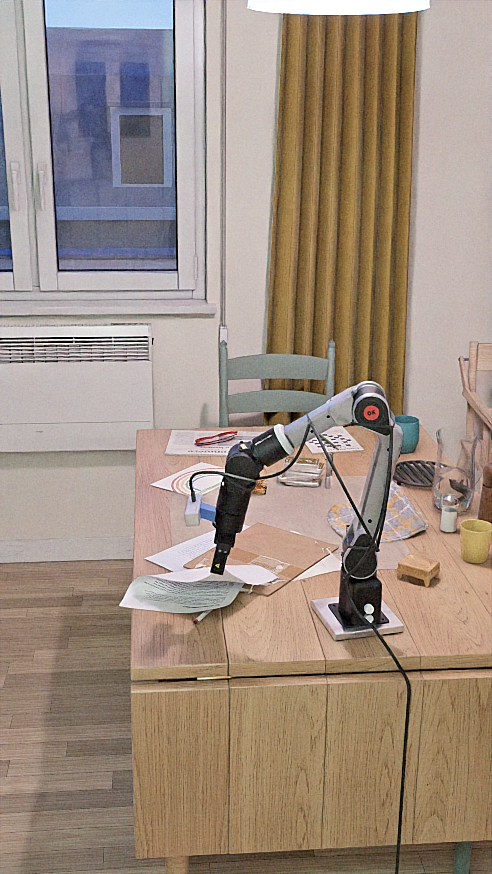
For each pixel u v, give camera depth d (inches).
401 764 71.71
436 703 70.31
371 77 126.10
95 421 140.90
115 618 134.65
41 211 136.56
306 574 81.85
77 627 132.33
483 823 74.03
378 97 127.09
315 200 130.25
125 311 138.30
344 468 105.12
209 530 89.88
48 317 139.21
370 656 70.17
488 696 70.49
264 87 131.96
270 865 92.22
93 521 149.68
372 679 69.52
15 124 132.70
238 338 142.57
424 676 69.95
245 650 70.75
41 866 91.92
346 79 126.79
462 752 71.84
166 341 141.78
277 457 70.30
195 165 137.22
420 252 140.89
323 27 124.06
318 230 132.96
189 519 71.32
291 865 92.25
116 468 147.29
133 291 142.04
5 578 145.40
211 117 132.58
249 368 130.29
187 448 109.85
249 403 131.26
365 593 72.15
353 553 71.44
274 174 135.66
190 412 145.50
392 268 134.94
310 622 74.56
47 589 142.30
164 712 68.59
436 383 147.41
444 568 83.25
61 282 139.88
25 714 113.95
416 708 70.29
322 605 75.86
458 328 144.98
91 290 141.47
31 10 128.49
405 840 73.91
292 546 86.22
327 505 95.56
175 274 140.92
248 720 69.40
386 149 129.24
